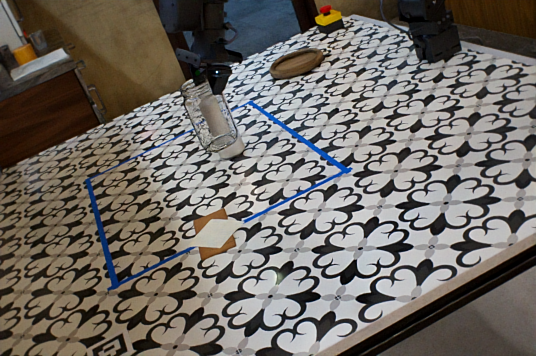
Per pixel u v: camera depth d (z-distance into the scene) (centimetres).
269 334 97.3
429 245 102.6
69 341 113.8
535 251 100.7
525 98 133.2
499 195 107.6
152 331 108.0
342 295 99.3
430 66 164.6
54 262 142.1
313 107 167.7
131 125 206.4
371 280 100.0
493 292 162.1
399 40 189.2
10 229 166.8
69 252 143.8
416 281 96.3
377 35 199.9
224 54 119.9
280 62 203.7
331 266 106.6
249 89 197.3
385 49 186.7
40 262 144.5
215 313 106.4
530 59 148.9
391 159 130.4
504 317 153.8
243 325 101.2
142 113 213.4
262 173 144.9
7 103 270.1
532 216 100.0
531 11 309.2
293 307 100.9
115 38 400.4
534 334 146.5
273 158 149.6
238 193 140.5
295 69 190.9
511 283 162.6
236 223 129.0
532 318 150.6
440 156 124.9
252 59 223.5
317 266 107.9
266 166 147.2
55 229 157.1
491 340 149.2
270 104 180.2
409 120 142.6
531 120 124.8
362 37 203.2
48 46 324.6
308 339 93.5
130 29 401.8
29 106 273.4
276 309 101.9
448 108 141.1
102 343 109.9
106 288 125.1
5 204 183.8
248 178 145.1
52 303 127.2
